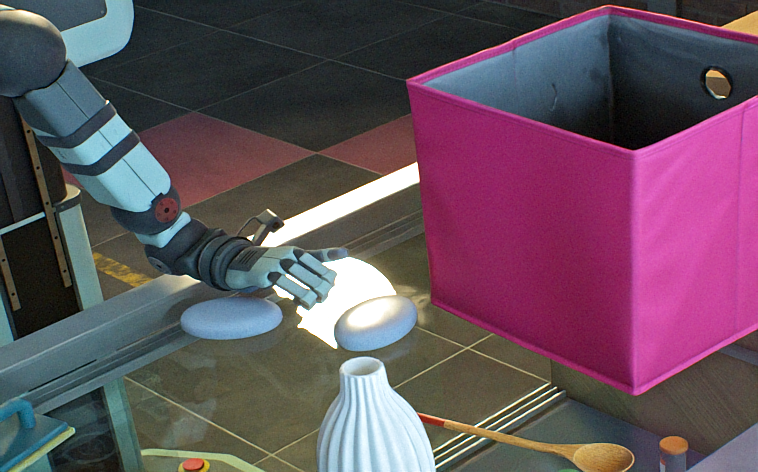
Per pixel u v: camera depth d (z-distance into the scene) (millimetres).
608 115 1689
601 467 1340
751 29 2249
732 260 1455
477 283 1539
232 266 1593
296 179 4021
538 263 1456
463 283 1556
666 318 1416
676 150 1328
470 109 1426
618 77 1658
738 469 1326
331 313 1619
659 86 1623
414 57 4732
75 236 2181
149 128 4412
